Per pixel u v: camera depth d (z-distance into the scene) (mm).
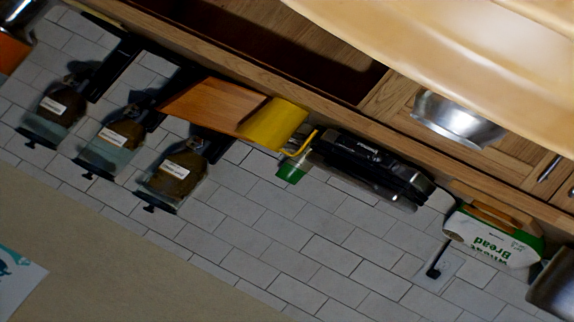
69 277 3660
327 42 3609
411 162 3019
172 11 3741
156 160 3665
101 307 3617
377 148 3146
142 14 3089
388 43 647
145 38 3423
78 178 3707
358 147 2989
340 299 3452
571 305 2897
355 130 2924
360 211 3496
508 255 3180
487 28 645
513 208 2819
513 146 2859
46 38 3838
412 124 2915
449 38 652
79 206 3703
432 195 3461
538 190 2815
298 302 3476
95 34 3803
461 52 655
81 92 3544
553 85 650
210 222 3585
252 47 3657
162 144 3672
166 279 3592
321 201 3527
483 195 2841
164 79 3717
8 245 3726
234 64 3004
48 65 3815
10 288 3686
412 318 3396
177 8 3740
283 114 3061
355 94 3555
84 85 3541
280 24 3654
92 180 3696
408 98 2931
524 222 2808
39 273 3676
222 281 3554
